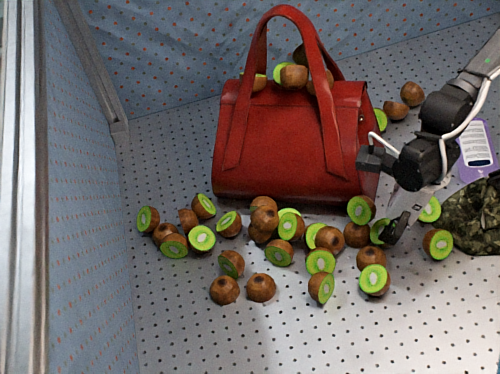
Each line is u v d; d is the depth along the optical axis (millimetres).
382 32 1737
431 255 1281
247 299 1323
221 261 1352
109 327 1130
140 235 1486
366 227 1351
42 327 693
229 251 1343
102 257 1220
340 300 1283
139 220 1482
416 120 1567
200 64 1691
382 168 1195
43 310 708
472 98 1078
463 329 1202
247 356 1241
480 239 1282
